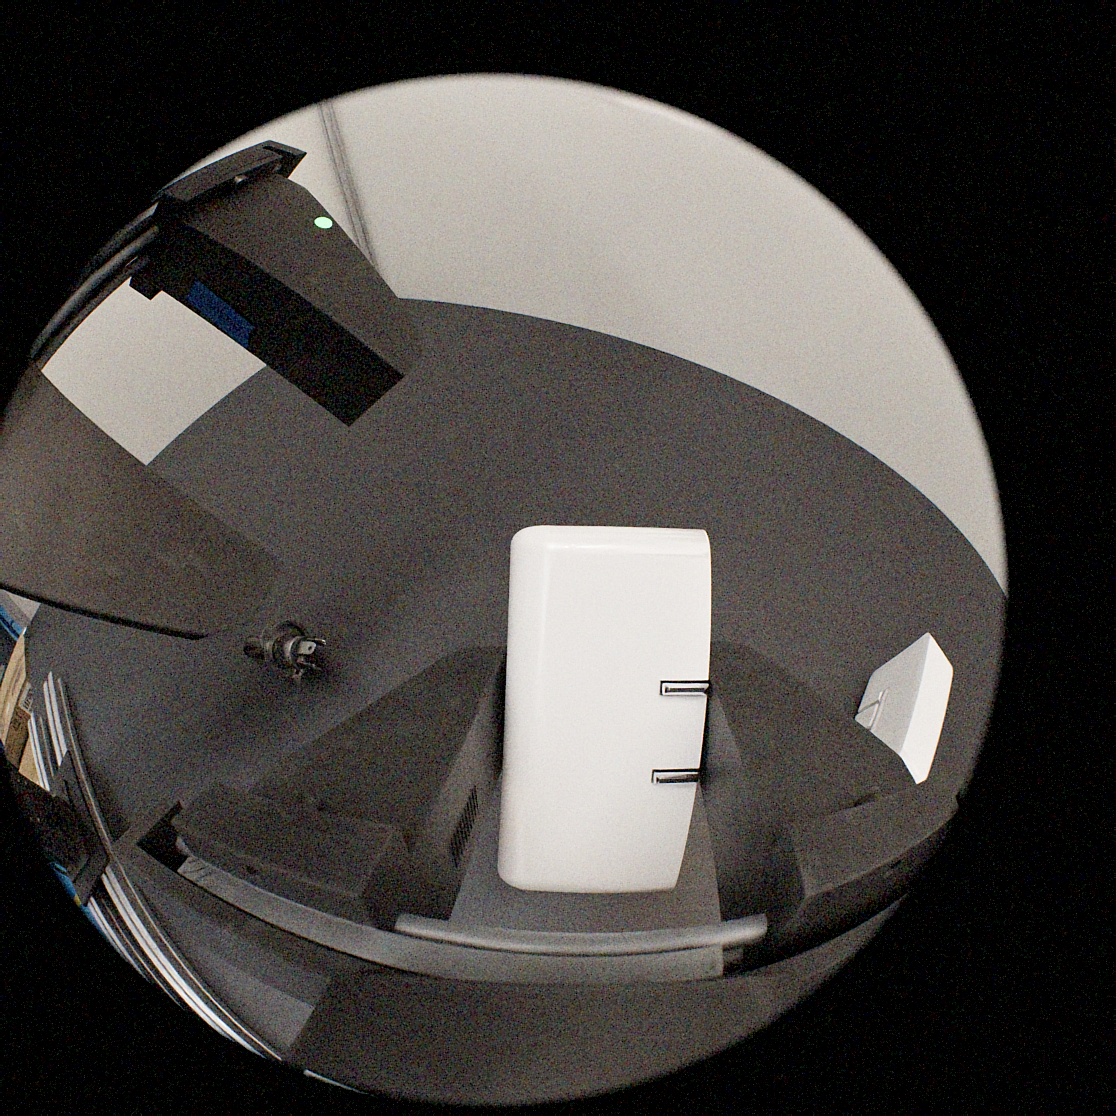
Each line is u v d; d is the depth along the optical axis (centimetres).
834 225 16.5
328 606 33.3
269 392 56.2
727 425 38.2
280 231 6.4
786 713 7.2
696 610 9.2
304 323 7.4
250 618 5.9
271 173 5.9
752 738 6.7
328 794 6.7
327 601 33.6
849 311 24.5
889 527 29.1
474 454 40.1
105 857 19.1
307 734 27.8
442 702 9.4
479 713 9.0
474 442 41.1
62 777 23.1
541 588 9.9
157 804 5.8
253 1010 15.4
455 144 34.7
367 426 45.6
